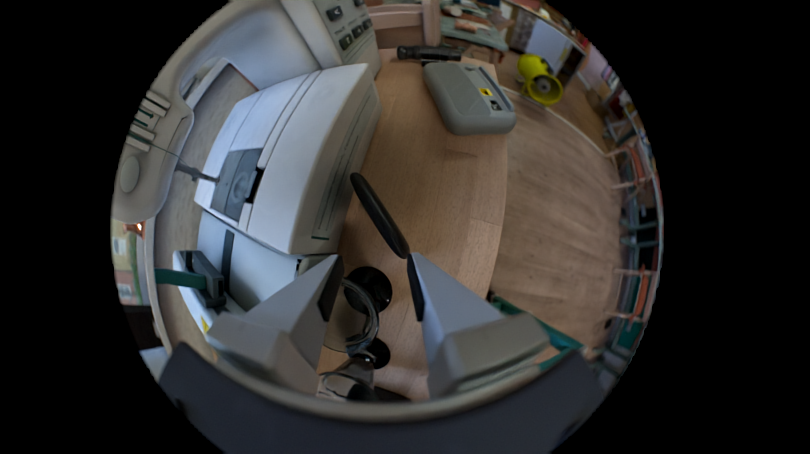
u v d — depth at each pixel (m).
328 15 0.061
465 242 0.170
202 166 0.223
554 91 0.615
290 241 0.106
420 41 0.213
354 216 0.192
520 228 0.828
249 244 0.139
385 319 0.174
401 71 0.211
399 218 0.184
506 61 0.946
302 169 0.110
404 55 0.184
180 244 0.194
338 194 0.153
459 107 0.153
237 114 0.153
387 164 0.193
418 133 0.191
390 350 0.168
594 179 0.689
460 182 0.177
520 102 0.890
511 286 0.801
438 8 0.135
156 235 0.114
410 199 0.184
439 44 0.268
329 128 0.111
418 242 0.178
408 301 0.173
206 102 0.152
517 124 0.884
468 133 0.167
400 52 0.179
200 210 0.249
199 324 0.083
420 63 0.208
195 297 0.088
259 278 0.133
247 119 0.141
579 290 0.662
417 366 0.161
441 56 0.173
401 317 0.172
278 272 0.129
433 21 0.142
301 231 0.114
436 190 0.181
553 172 0.803
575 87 0.715
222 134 0.155
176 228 0.179
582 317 0.606
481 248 0.166
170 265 0.158
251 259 0.137
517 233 0.829
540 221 0.803
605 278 0.570
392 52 0.223
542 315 0.723
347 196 0.174
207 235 0.162
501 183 0.168
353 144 0.152
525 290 0.778
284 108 0.127
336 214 0.161
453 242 0.172
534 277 0.775
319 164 0.113
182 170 0.068
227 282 0.141
